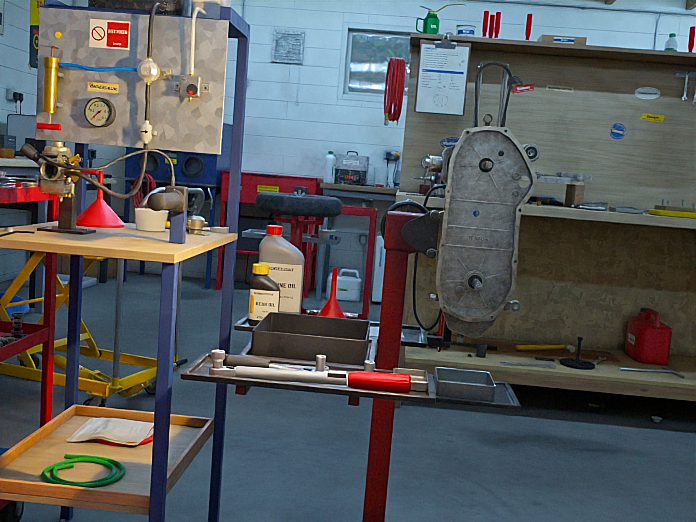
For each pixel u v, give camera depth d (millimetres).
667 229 3708
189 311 5001
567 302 3777
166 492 1594
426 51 3470
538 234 3750
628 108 3658
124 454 1764
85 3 6251
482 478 2575
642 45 6005
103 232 1693
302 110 6231
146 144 1680
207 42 1676
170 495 2252
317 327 1788
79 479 1611
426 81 3484
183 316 4827
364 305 4245
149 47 1651
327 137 6242
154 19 1678
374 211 4185
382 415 1706
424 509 2297
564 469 2719
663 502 2496
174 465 1661
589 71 3651
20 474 1612
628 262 3737
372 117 6201
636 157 3680
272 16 6165
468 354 3370
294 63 6182
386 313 1680
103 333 4200
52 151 1542
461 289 1607
